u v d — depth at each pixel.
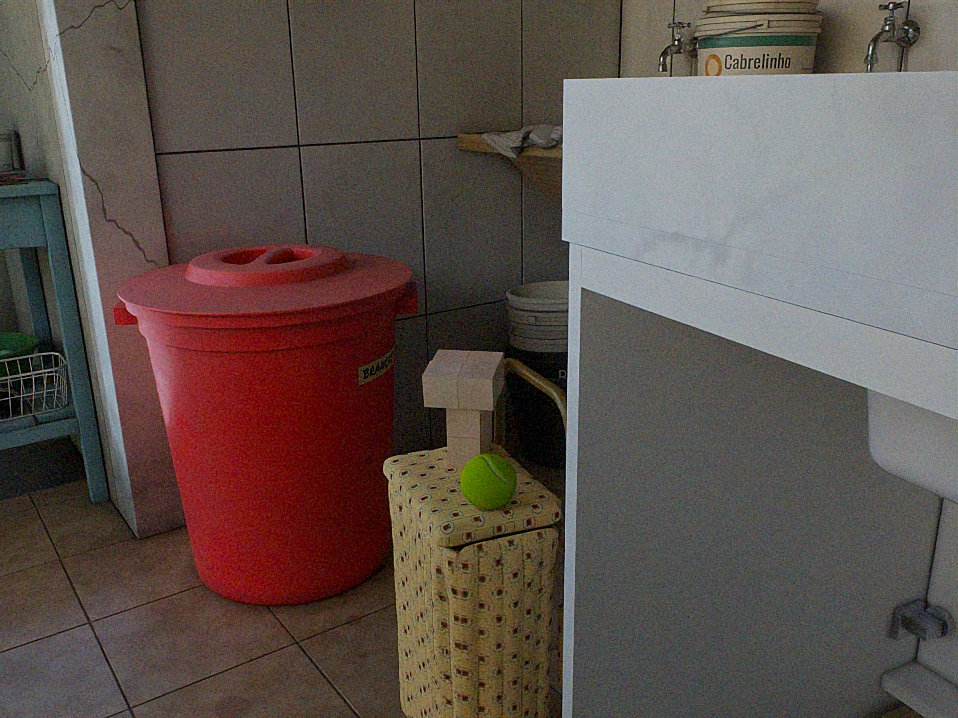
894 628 1.039
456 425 1.112
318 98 1.959
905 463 0.622
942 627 1.028
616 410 0.754
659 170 0.589
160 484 1.956
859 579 0.987
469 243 2.300
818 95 0.461
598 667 0.832
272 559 1.649
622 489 0.783
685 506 0.826
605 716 0.856
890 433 0.627
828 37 1.922
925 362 0.428
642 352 0.749
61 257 1.949
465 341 2.373
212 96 1.823
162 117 1.775
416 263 2.219
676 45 2.171
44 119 1.900
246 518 1.618
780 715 0.989
